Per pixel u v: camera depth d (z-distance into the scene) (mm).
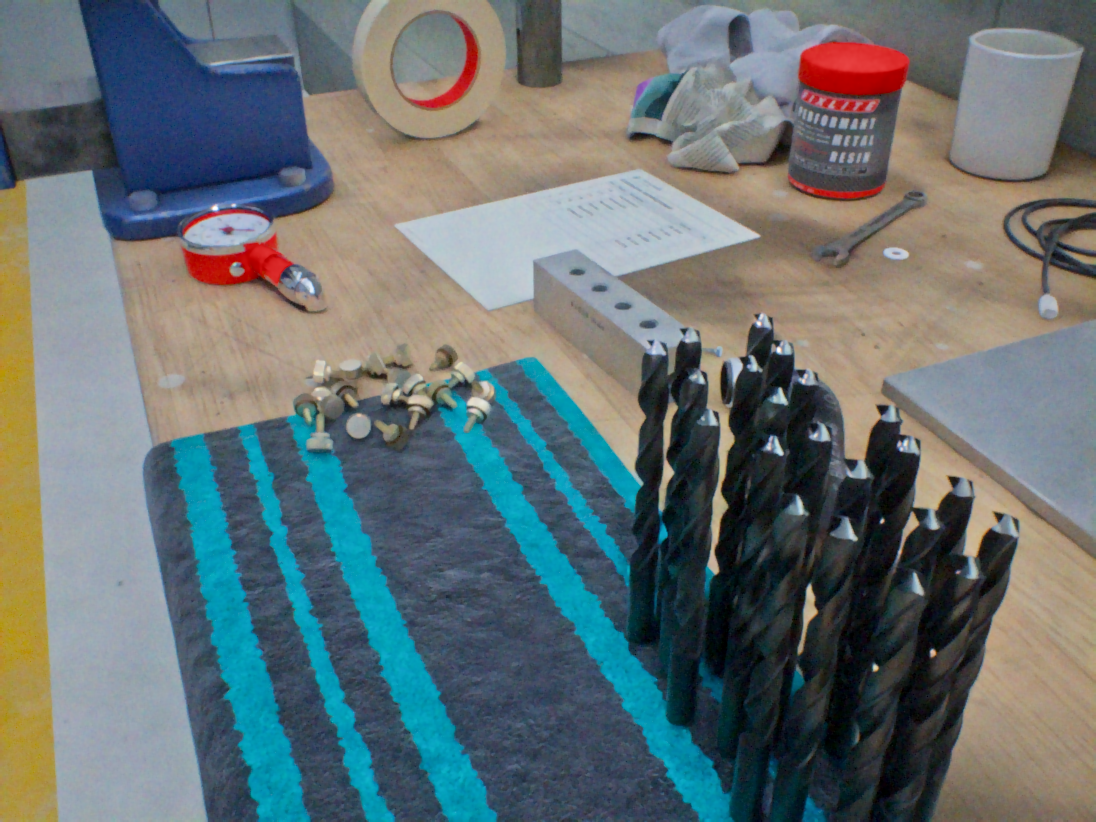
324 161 795
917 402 526
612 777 350
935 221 735
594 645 399
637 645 399
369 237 722
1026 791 348
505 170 825
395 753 359
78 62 3591
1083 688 384
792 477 330
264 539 452
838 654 347
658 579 395
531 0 959
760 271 672
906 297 641
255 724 368
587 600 420
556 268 602
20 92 726
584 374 570
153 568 1739
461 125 895
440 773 352
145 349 598
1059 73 747
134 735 1453
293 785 347
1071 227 717
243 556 442
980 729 369
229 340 606
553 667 390
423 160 845
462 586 427
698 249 698
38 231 2890
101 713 1485
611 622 409
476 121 925
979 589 248
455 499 474
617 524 459
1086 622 412
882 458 306
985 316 620
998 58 752
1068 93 766
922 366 574
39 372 2265
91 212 2997
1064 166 822
